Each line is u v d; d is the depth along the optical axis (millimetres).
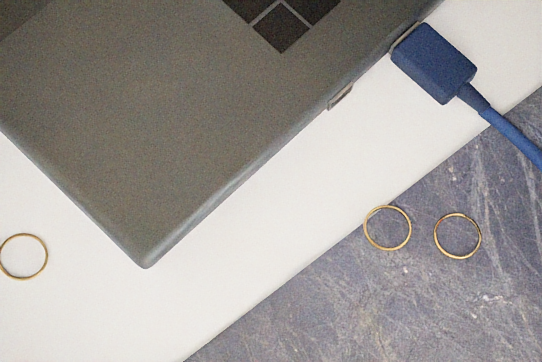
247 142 543
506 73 580
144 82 549
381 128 565
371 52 564
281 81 555
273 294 530
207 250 538
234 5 565
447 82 562
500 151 562
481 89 576
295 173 554
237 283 534
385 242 543
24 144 535
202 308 529
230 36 561
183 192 533
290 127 548
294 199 550
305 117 551
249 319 526
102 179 532
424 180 554
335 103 562
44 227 536
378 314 531
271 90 553
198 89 550
